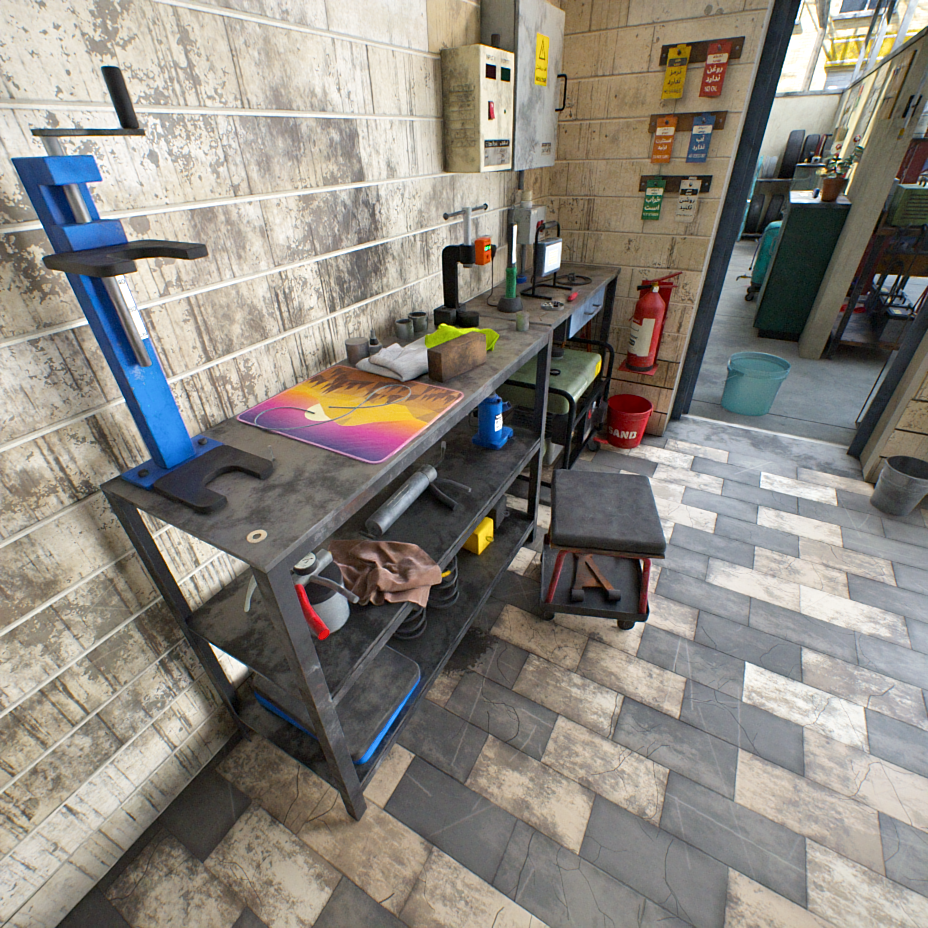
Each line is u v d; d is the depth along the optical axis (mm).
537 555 1876
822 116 6405
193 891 1055
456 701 1396
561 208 2256
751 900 1015
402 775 1236
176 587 1019
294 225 1076
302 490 803
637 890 1034
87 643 913
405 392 1102
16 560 778
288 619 730
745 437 2557
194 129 843
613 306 2364
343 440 930
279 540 702
